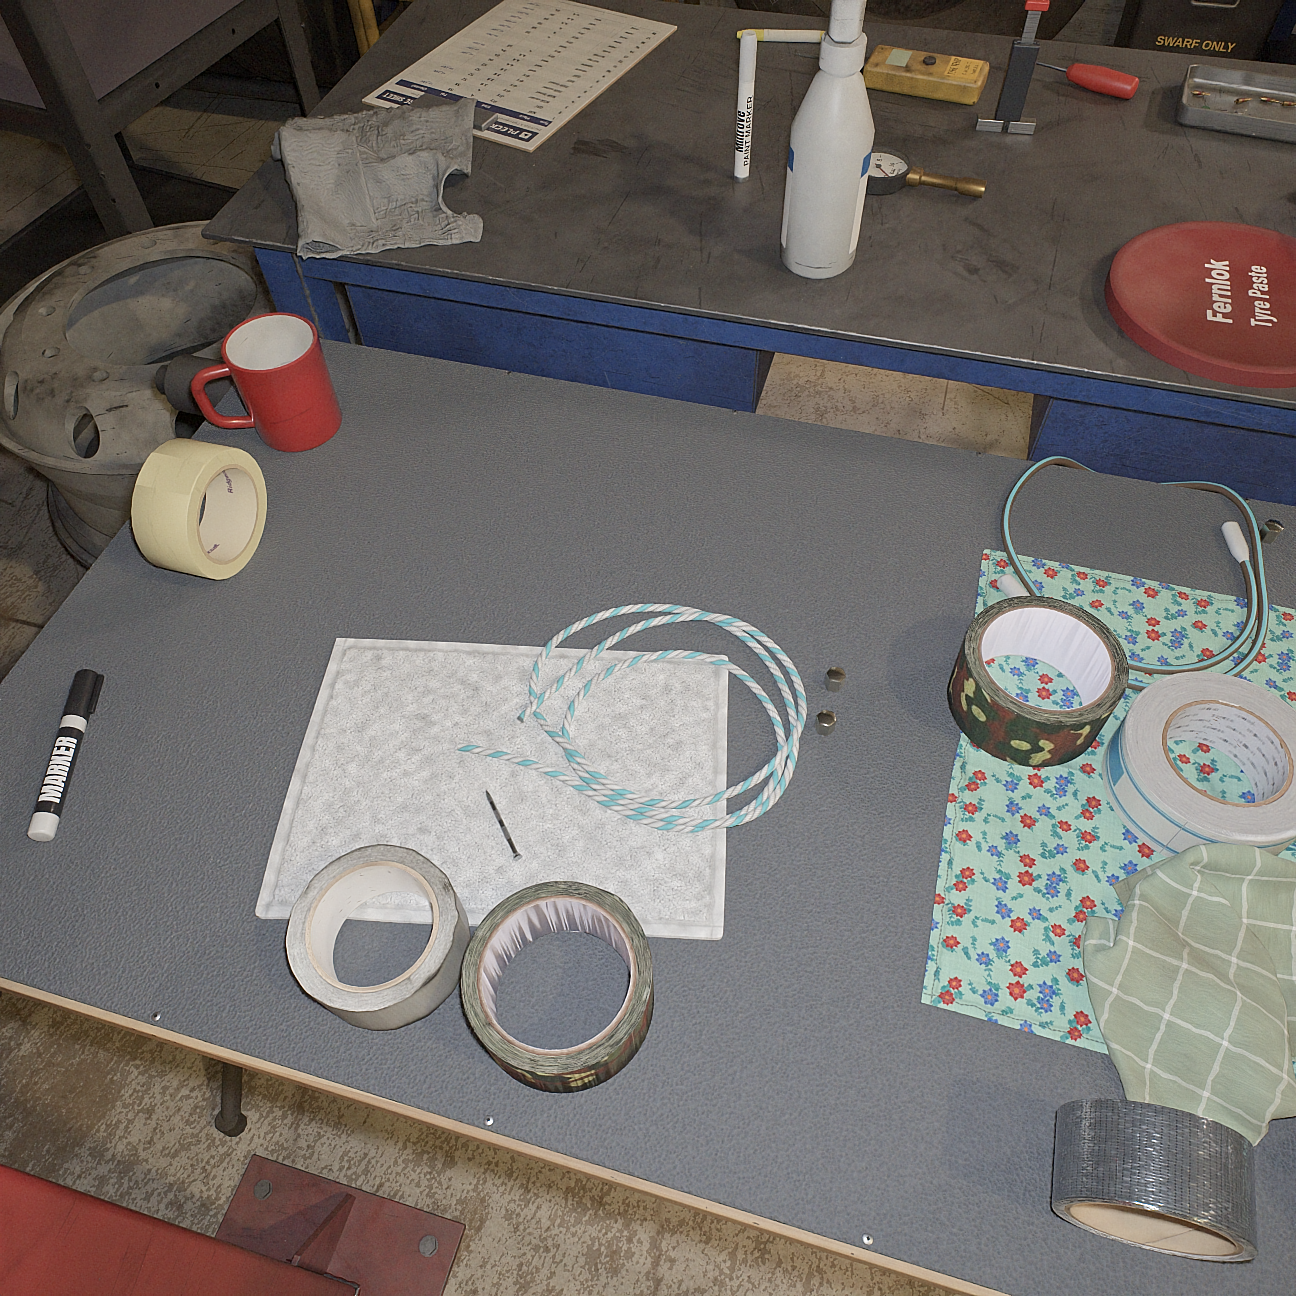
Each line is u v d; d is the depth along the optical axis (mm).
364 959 669
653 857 701
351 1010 602
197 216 2314
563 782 733
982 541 864
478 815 722
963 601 828
